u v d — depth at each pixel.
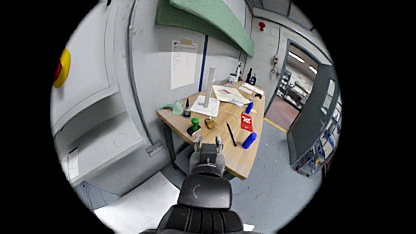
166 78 0.475
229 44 0.760
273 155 1.090
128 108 0.369
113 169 0.365
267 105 1.684
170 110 0.444
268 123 1.834
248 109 0.477
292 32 0.490
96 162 0.127
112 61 0.109
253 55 1.452
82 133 0.164
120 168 0.420
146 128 0.487
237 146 0.305
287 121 2.001
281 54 0.997
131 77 0.300
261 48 1.250
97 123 0.240
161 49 0.357
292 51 1.540
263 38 1.094
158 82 0.447
